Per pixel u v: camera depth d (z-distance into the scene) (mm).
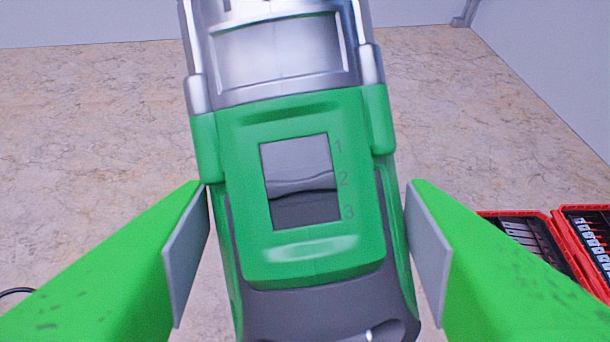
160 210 109
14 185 554
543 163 669
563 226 549
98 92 693
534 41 786
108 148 612
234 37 104
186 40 120
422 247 111
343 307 108
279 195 104
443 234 98
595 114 688
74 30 759
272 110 103
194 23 117
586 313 70
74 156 596
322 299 107
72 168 581
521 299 74
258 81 104
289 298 108
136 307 78
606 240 566
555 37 742
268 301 111
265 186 104
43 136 617
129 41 798
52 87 692
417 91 770
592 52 680
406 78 795
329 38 105
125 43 794
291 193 106
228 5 107
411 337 118
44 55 748
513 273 81
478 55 873
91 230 518
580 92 709
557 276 80
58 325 69
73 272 83
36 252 493
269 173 106
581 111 711
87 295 76
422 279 111
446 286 95
